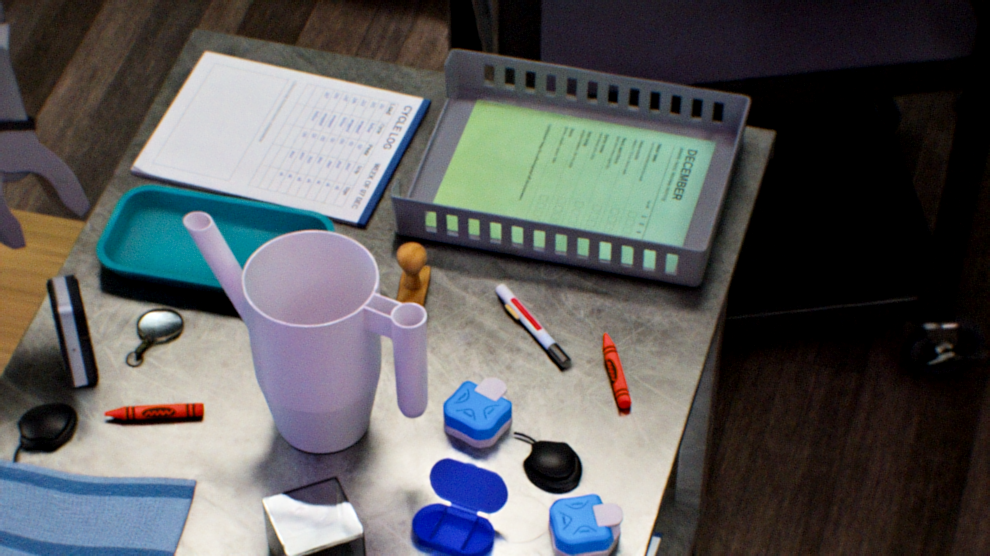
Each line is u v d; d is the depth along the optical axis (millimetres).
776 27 3209
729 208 2669
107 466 2446
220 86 2805
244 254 2632
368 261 2340
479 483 2370
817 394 3661
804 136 3751
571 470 2414
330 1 4279
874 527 3494
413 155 2734
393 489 2420
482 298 2588
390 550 2370
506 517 2394
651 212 2659
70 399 2505
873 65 3157
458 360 2530
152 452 2457
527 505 2403
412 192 2685
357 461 2444
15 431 2479
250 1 4283
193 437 2469
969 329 3601
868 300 3514
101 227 2668
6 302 2725
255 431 2472
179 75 2829
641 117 2754
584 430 2465
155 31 4235
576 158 2717
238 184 2699
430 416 2481
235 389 2510
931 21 3211
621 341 2543
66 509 2406
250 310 2301
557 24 3222
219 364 2533
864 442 3598
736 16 3225
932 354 3653
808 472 3563
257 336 2321
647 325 2558
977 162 3298
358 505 2407
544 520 2390
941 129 4035
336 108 2777
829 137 3748
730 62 3166
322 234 2353
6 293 2734
